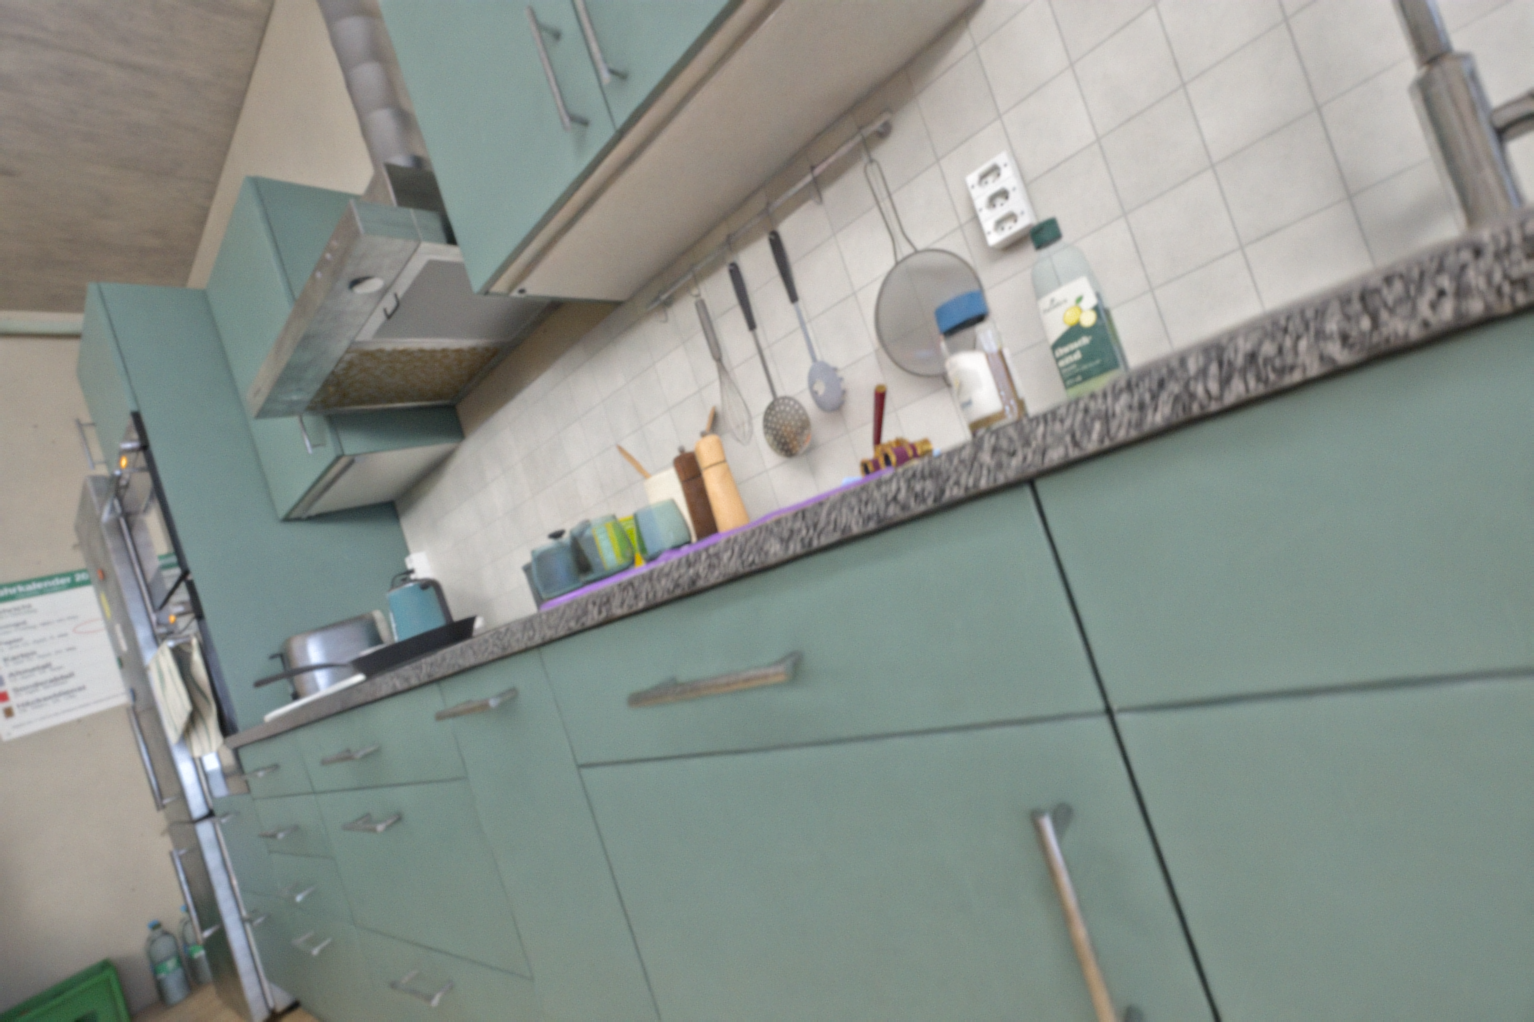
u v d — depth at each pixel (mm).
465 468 1938
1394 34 669
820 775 528
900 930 507
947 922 480
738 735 578
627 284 1332
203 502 1882
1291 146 728
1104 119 828
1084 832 405
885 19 858
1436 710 298
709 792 616
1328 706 321
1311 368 287
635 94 842
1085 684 389
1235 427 323
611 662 672
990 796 440
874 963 530
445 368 1642
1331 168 712
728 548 517
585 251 1143
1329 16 694
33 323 3000
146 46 2149
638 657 643
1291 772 335
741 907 618
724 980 655
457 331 1476
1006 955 455
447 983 1111
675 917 686
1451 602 288
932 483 404
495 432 1805
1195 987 382
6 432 2919
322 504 1956
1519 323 263
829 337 1123
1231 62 746
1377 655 306
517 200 1026
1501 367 267
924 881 485
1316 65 706
